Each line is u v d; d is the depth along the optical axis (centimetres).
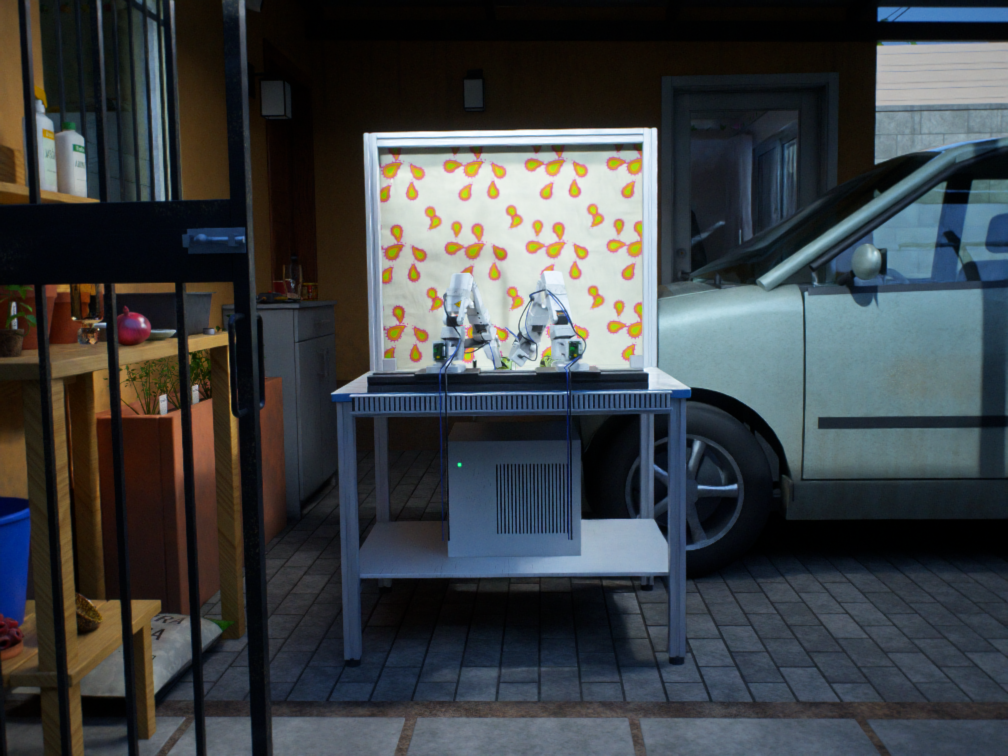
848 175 559.2
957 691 233.0
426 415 246.4
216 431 268.8
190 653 244.3
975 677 241.0
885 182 387.4
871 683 239.2
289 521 410.4
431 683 242.0
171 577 284.6
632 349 309.4
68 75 462.9
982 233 861.3
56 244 146.9
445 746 208.4
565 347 244.9
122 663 230.0
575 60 558.9
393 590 316.1
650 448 307.2
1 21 242.6
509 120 563.3
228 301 415.7
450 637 273.3
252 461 146.2
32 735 216.2
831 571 329.7
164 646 238.9
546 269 307.5
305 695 236.1
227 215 143.3
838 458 315.8
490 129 564.2
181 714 226.4
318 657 260.2
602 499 320.2
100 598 276.5
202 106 386.2
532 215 306.0
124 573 151.2
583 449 325.8
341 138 567.8
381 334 306.4
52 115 397.6
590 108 561.0
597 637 271.8
